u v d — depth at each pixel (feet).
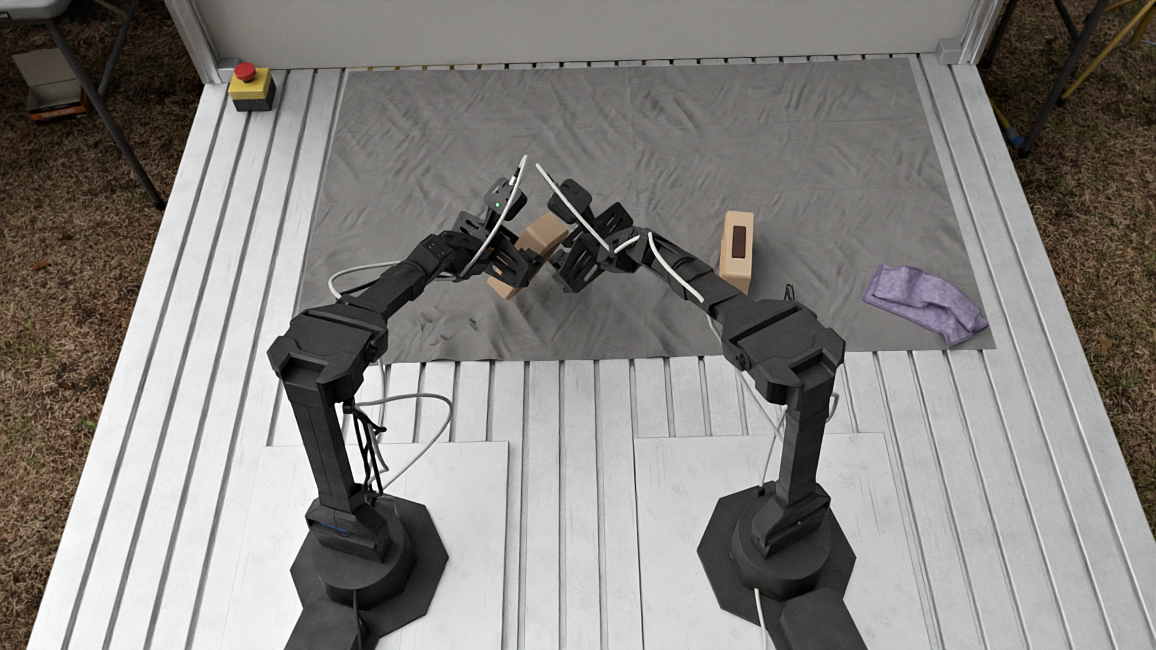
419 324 5.027
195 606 4.209
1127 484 4.447
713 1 5.848
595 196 5.543
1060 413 4.668
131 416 4.773
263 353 4.961
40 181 8.918
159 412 4.769
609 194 5.550
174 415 4.757
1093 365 7.544
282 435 4.681
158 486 4.535
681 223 5.412
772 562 3.939
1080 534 4.311
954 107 5.916
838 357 3.115
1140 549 4.266
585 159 5.715
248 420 4.733
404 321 5.039
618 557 4.290
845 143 5.751
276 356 3.172
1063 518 4.356
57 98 9.526
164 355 4.965
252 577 4.220
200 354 4.964
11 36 10.150
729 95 6.013
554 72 6.169
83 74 7.338
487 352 4.905
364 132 5.884
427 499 4.418
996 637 4.055
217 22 5.919
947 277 5.156
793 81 6.076
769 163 5.668
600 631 4.104
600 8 5.878
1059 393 4.733
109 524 4.429
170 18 10.277
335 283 5.212
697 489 4.421
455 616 4.103
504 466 4.508
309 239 5.441
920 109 5.907
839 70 6.127
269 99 5.990
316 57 6.164
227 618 4.117
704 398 4.800
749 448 4.538
